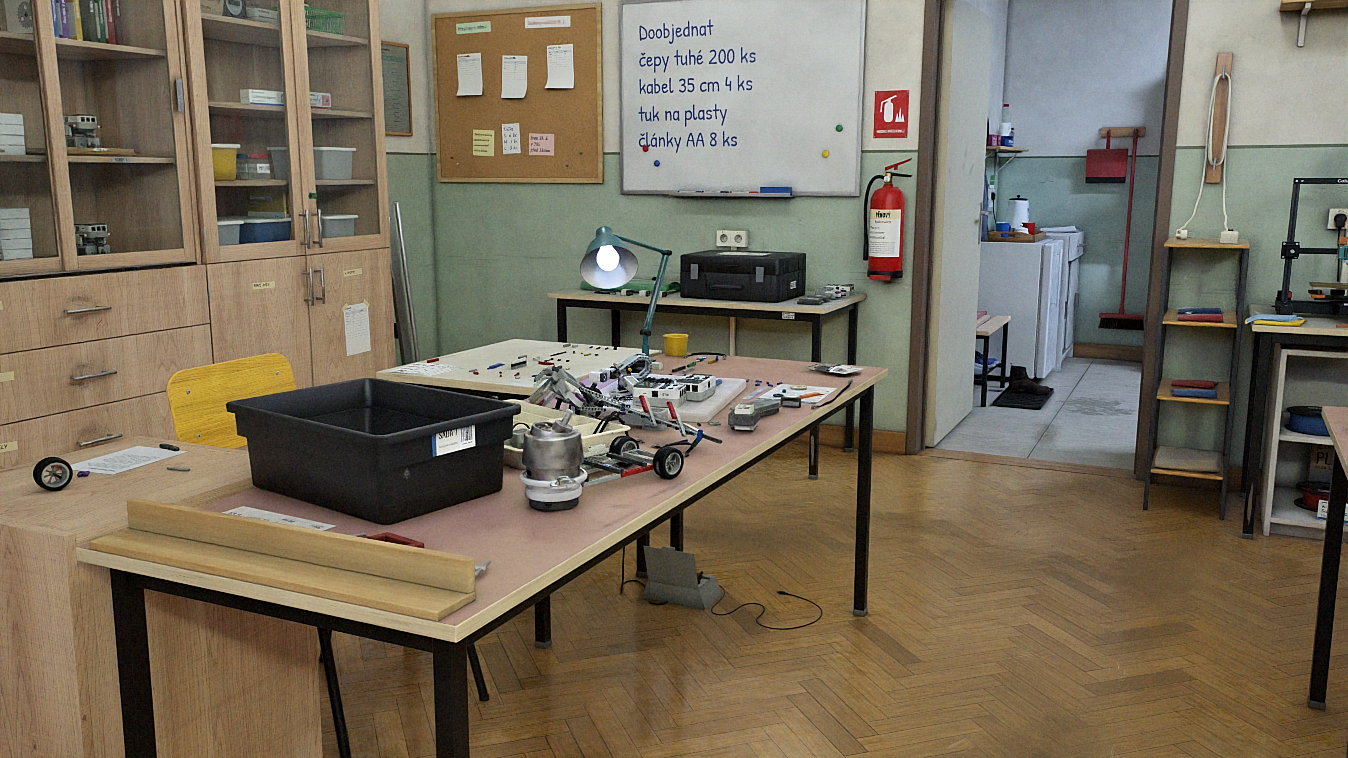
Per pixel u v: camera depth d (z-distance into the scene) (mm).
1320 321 3852
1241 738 2550
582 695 2736
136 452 2191
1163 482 4586
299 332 4444
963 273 5453
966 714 2647
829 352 5140
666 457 1984
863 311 5039
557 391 2339
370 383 2148
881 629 3129
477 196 5852
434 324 6081
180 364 3946
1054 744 2513
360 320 4755
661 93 5286
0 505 1854
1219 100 4283
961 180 5234
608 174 5494
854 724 2596
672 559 3260
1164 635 3102
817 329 4526
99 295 3642
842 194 4977
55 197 3528
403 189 5765
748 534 3938
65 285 3534
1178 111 4358
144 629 1697
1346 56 4105
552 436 1793
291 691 2154
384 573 1485
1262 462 4434
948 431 5430
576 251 5643
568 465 1796
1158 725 2604
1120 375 6990
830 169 4987
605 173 5500
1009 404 6045
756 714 2642
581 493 1913
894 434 5049
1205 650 3008
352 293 4699
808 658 2943
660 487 1950
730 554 3733
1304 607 3308
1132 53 7238
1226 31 4254
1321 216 4216
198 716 1956
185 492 1923
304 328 4466
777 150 5080
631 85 5347
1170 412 4549
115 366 3715
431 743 2511
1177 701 2721
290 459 1864
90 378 3637
